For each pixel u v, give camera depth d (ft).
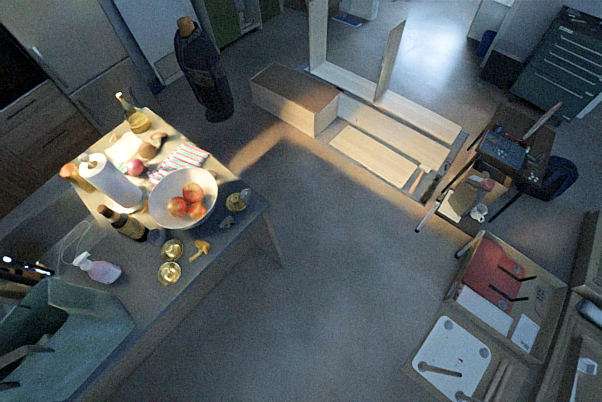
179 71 9.120
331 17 11.133
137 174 3.327
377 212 6.378
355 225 6.230
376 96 8.005
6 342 1.862
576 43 5.696
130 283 2.742
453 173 6.875
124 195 2.957
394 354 4.869
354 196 6.611
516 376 4.485
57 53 5.082
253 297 5.493
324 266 5.778
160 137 3.591
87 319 1.938
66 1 4.657
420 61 9.380
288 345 5.022
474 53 9.719
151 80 9.276
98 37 5.564
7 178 5.727
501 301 5.174
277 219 6.363
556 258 5.609
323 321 5.225
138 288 2.715
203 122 8.046
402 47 9.853
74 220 3.827
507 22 7.597
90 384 2.241
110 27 5.639
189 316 5.319
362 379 4.680
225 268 5.462
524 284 5.356
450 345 4.840
